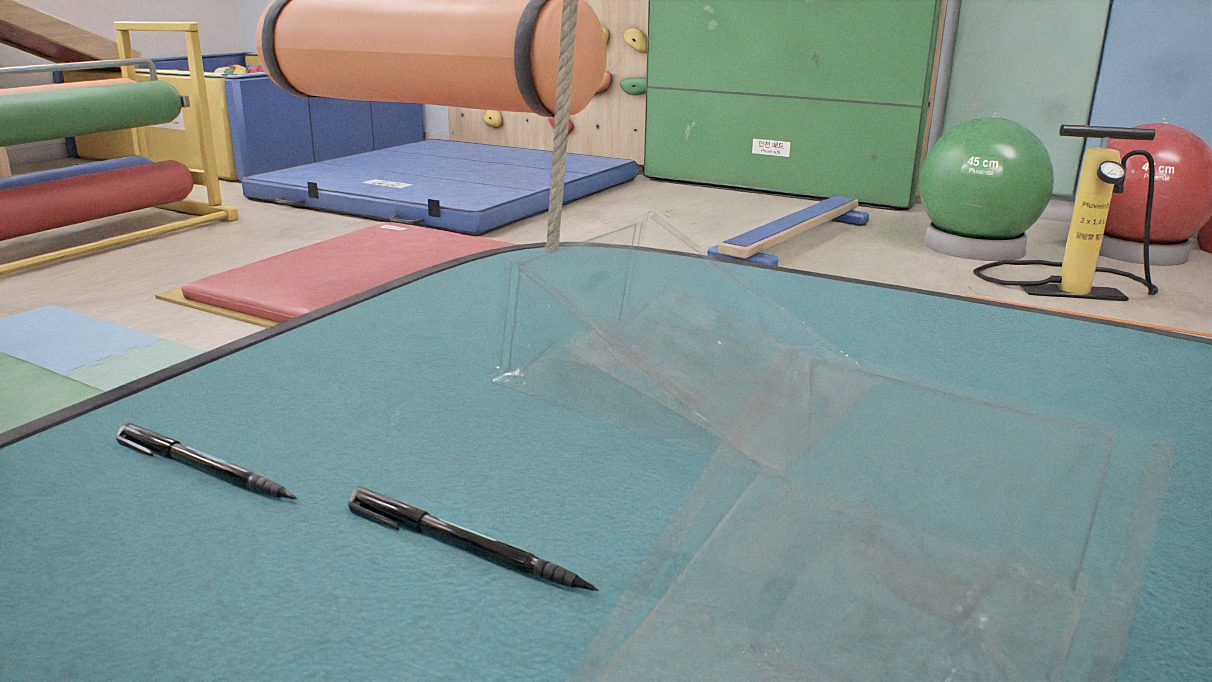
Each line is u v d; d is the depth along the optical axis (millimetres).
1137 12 2933
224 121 3651
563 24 694
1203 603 348
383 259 2456
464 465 448
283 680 304
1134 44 2968
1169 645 325
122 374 1810
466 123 4430
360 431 481
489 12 1814
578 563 372
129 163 3069
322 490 423
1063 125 2288
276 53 2104
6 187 2703
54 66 2708
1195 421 506
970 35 3214
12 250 2724
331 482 430
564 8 686
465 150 4060
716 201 3504
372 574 362
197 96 2972
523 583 358
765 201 3519
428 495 421
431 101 1998
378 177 3431
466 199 3073
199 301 2245
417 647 321
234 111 3595
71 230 2964
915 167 3315
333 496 418
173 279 2457
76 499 410
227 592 349
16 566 360
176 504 408
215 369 558
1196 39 2873
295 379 545
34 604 338
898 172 3345
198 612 337
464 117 4424
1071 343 623
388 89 2008
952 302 705
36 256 2530
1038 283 2447
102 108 2717
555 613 341
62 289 2362
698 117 3672
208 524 394
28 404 1565
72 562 364
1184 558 377
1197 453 469
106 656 312
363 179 3391
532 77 1785
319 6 2042
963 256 2776
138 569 361
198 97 2971
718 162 3693
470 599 348
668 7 3580
